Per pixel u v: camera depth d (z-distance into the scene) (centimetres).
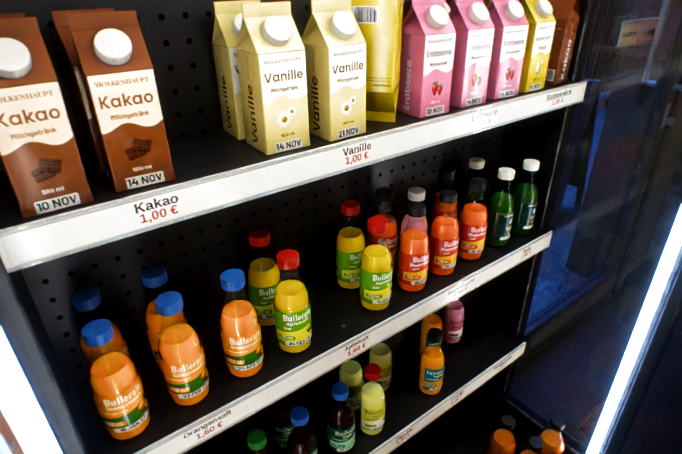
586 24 86.0
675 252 83.7
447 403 105.4
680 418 178.5
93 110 42.9
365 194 87.9
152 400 64.9
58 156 41.4
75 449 54.8
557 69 84.9
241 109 59.0
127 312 67.5
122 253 63.7
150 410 63.4
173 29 56.7
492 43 71.2
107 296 64.7
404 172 92.1
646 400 186.3
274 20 50.4
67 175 42.5
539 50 79.1
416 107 68.1
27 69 37.9
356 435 97.3
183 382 61.1
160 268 63.9
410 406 103.6
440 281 88.8
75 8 50.0
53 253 42.1
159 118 45.7
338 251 83.5
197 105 62.2
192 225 68.5
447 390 107.4
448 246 86.5
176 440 59.9
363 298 80.6
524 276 114.8
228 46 55.1
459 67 70.5
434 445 131.8
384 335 79.5
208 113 63.5
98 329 52.9
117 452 57.7
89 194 44.2
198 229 69.4
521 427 131.4
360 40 56.6
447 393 106.6
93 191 46.9
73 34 41.4
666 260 85.4
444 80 67.8
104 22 42.5
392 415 101.6
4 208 43.8
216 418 62.8
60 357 64.0
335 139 59.5
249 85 53.6
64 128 40.9
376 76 61.1
